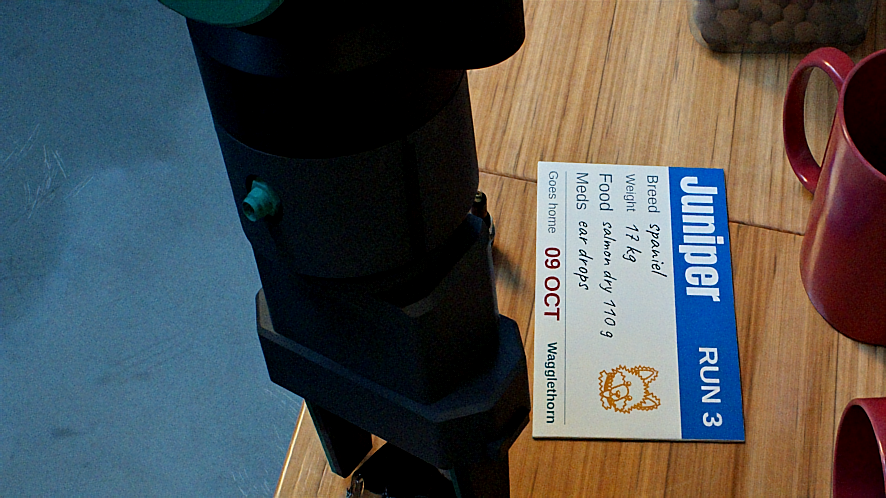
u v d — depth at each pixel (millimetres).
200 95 1870
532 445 569
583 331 601
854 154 544
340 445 530
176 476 1553
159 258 1716
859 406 526
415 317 424
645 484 564
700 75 698
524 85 683
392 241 405
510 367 460
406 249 410
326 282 427
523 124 668
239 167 397
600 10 717
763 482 569
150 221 1746
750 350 606
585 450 570
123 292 1683
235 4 331
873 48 720
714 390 590
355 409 470
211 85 383
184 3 335
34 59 1876
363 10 372
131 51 1902
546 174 649
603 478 563
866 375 604
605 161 660
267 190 393
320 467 555
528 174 651
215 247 1733
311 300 451
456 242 445
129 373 1621
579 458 568
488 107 672
